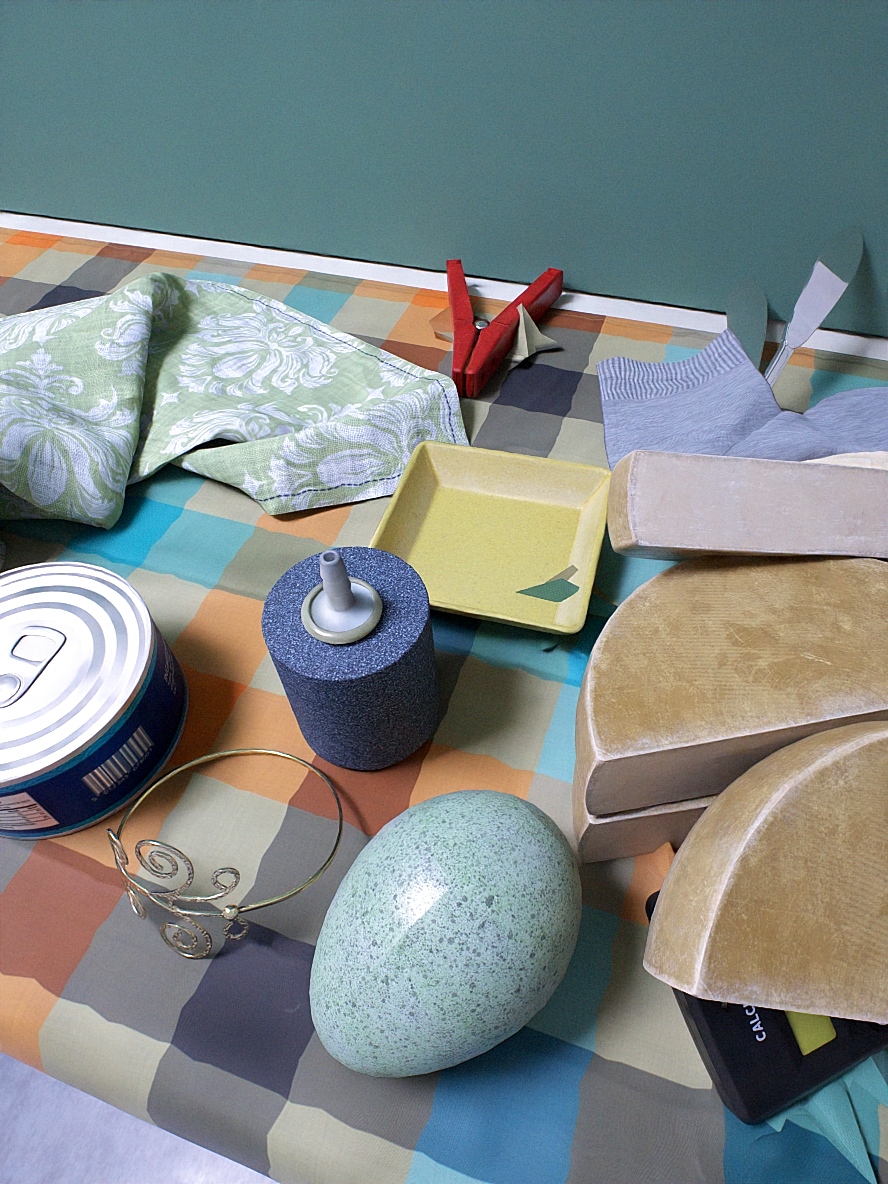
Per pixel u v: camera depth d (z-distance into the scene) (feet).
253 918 0.766
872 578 0.784
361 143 1.374
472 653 0.951
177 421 1.186
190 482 1.170
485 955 0.566
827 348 1.318
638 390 1.250
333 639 0.724
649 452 0.751
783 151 1.163
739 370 1.174
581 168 1.281
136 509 1.138
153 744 0.839
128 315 1.275
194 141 1.481
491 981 0.567
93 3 1.343
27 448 1.021
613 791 0.679
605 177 1.279
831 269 1.178
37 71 1.479
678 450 1.105
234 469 1.092
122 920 0.768
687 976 0.537
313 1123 0.652
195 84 1.394
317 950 0.631
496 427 1.219
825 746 0.597
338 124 1.362
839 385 1.250
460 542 1.043
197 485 1.165
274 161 1.457
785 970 0.539
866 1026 0.645
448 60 1.225
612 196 1.298
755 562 0.801
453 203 1.401
